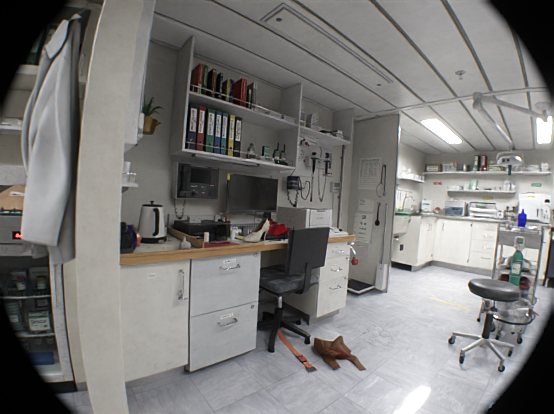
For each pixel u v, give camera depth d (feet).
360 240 10.369
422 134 11.854
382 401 4.011
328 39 5.148
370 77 6.663
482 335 5.228
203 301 4.513
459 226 13.212
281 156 7.635
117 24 2.319
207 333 4.593
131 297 3.720
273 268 6.650
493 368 4.636
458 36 4.498
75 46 2.518
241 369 4.790
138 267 3.775
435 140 12.678
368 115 9.920
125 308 3.665
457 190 14.320
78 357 3.388
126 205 5.521
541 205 10.297
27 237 2.210
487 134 10.564
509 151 7.427
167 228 5.888
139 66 2.718
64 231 2.464
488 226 12.017
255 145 7.675
